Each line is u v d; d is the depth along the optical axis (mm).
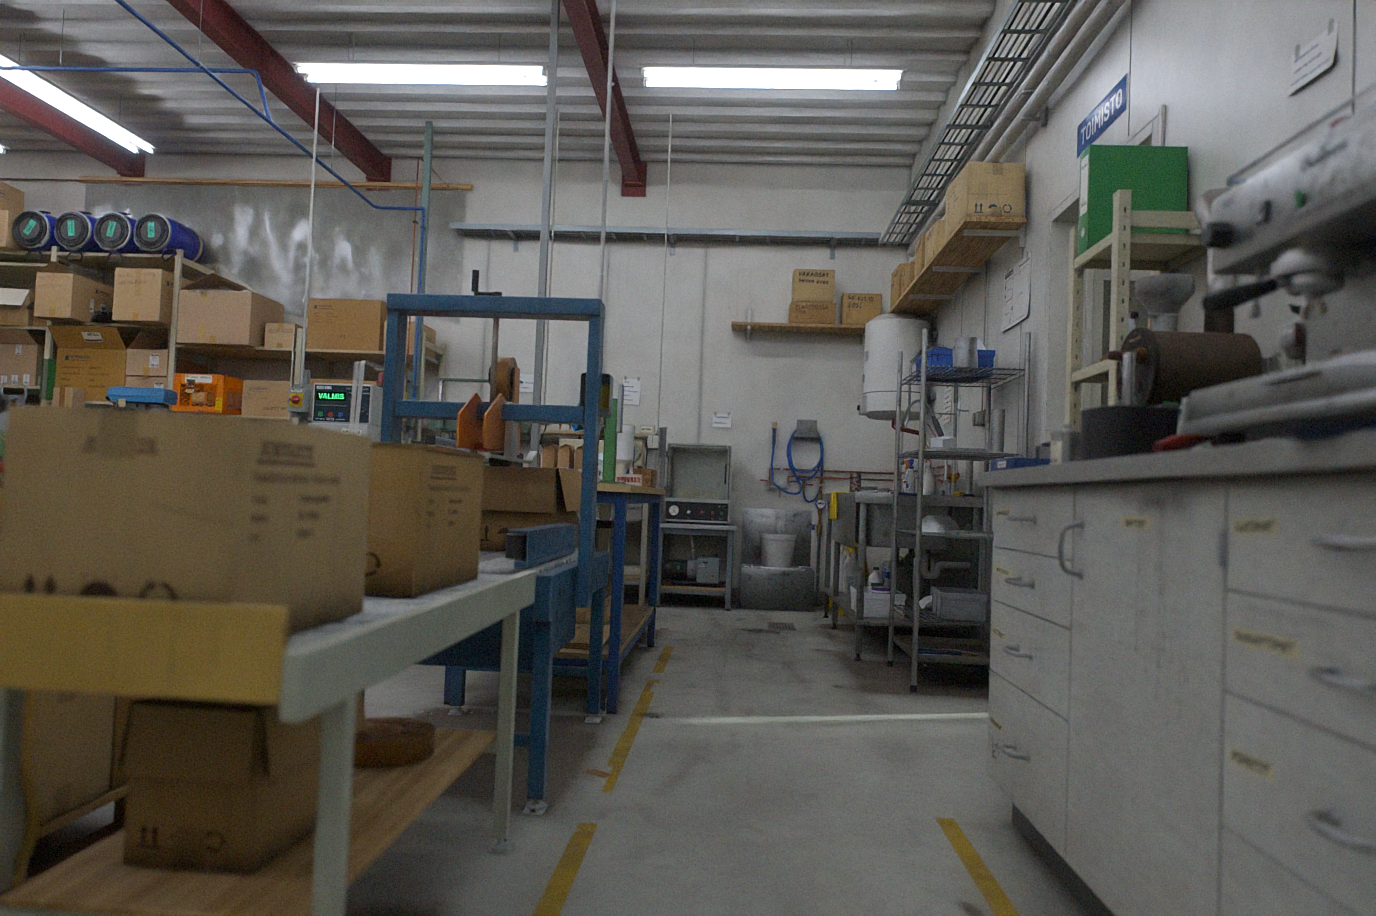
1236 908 1205
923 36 5252
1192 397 1468
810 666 4516
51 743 1743
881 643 5360
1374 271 1326
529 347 7427
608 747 2928
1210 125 2566
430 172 6849
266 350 7024
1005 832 2306
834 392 7260
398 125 6873
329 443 1307
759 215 7352
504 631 2063
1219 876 1251
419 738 1834
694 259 7371
